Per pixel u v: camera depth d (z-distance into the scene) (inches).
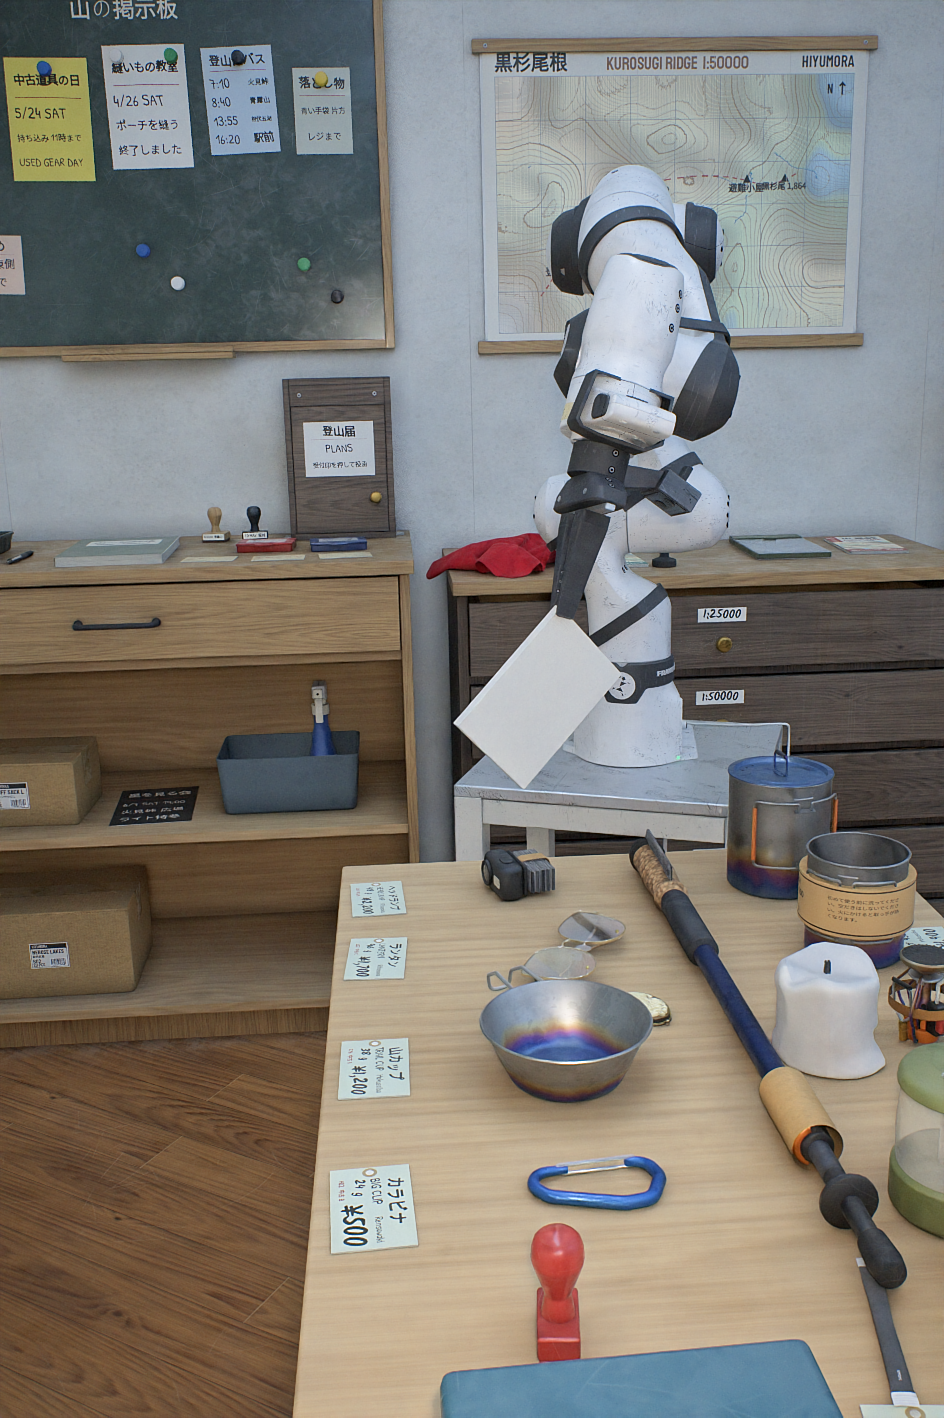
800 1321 27.23
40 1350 66.42
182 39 94.23
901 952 38.12
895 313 102.98
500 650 89.35
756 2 96.68
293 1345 66.36
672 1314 27.51
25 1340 67.14
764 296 101.80
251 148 96.29
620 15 96.28
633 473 48.65
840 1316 27.34
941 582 95.39
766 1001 40.89
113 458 101.73
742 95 98.04
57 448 101.26
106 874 102.28
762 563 92.79
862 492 106.36
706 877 50.87
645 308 47.18
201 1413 62.15
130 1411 62.37
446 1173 32.52
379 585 87.68
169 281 98.26
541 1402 20.92
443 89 96.73
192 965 101.47
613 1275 28.73
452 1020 40.15
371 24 94.81
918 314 103.12
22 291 97.69
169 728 106.46
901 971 42.68
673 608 89.43
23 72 94.02
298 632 88.10
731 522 106.25
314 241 98.24
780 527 106.63
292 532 98.46
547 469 104.19
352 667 106.22
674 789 65.29
